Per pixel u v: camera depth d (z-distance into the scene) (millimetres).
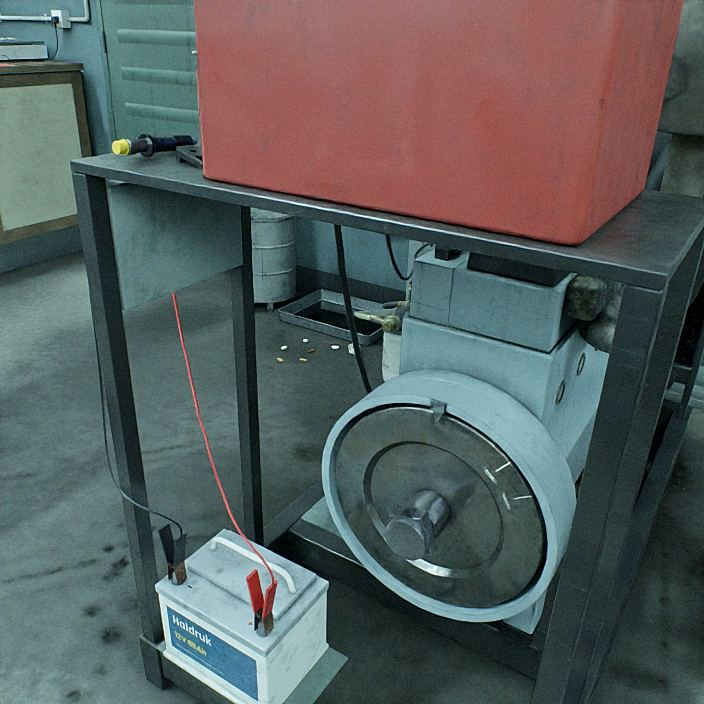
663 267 537
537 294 996
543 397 1041
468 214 616
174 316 2905
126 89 3354
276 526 1542
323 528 1540
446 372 1102
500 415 1014
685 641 1424
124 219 925
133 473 1077
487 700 1288
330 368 2510
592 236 612
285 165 708
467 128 588
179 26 3032
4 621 1422
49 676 1307
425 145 615
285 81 671
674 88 823
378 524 1197
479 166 594
